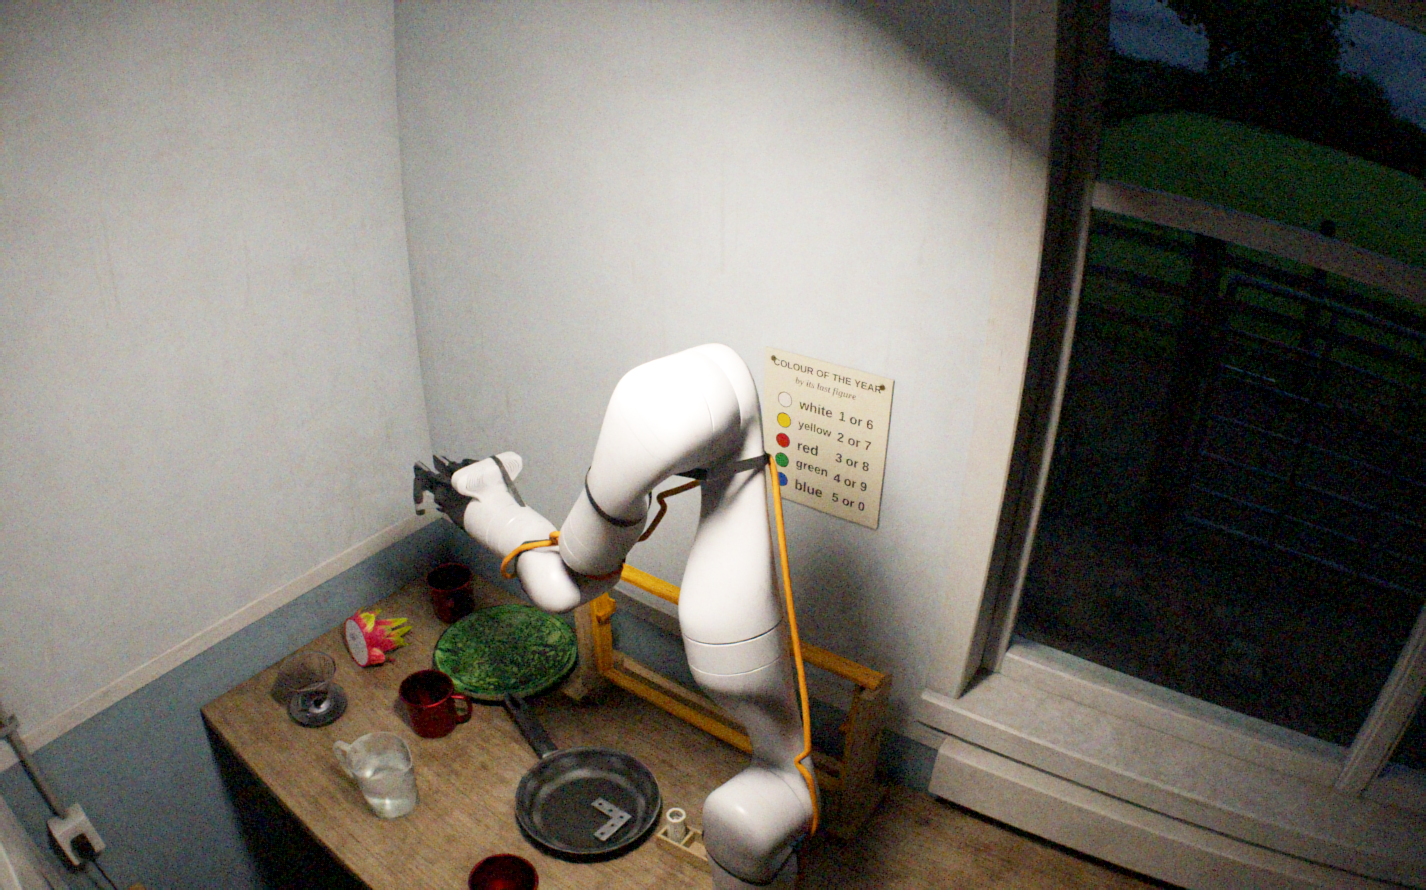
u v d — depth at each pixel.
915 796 1.195
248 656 1.363
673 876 1.072
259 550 1.342
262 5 1.046
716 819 0.800
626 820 1.146
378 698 1.355
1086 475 3.860
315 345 1.339
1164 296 6.477
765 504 0.735
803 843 0.835
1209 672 2.607
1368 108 30.397
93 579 1.072
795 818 0.798
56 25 0.776
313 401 1.366
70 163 0.881
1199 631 2.810
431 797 1.174
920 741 1.163
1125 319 5.274
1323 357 2.697
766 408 1.106
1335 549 3.223
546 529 0.984
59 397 0.968
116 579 1.110
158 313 1.079
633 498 0.732
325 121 1.220
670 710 1.303
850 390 1.023
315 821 1.104
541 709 1.358
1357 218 12.079
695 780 1.232
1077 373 4.978
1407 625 2.683
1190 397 3.071
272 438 1.315
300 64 1.143
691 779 1.234
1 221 0.813
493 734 1.302
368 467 1.504
